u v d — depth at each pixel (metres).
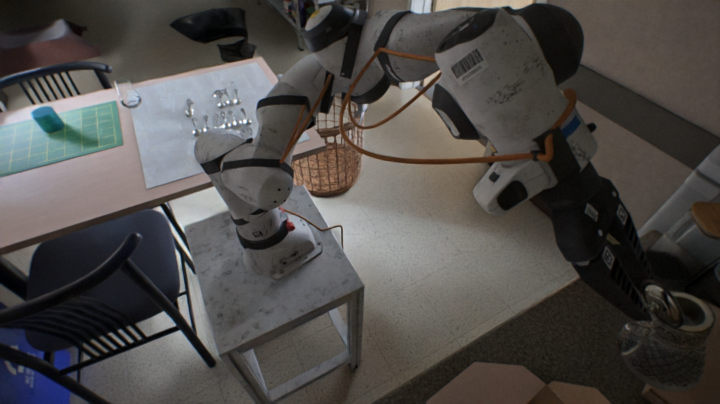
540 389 0.503
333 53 0.705
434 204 2.043
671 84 1.293
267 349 1.486
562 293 0.661
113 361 1.440
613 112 1.490
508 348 0.592
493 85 0.335
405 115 2.616
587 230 0.366
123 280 1.167
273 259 0.944
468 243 1.867
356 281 0.978
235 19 3.488
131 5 3.865
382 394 1.383
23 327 0.859
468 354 0.584
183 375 1.411
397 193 2.094
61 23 2.958
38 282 1.153
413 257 1.802
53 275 1.168
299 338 1.519
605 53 1.452
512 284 1.713
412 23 0.575
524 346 0.594
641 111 1.397
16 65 2.722
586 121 1.622
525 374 0.525
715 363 0.520
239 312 0.912
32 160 1.148
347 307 1.079
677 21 1.216
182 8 3.839
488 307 1.632
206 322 1.556
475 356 0.582
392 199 2.061
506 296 1.670
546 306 0.643
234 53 3.107
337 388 1.393
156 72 2.943
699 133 1.259
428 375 0.561
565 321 0.625
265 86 1.471
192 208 1.983
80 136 1.233
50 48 2.818
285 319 0.903
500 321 1.589
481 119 0.363
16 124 1.269
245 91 1.443
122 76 2.890
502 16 0.331
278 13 3.804
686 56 1.228
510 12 0.468
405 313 1.604
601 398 0.469
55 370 1.082
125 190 1.073
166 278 1.185
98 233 1.275
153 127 1.274
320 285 0.968
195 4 3.920
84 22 3.555
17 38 2.843
